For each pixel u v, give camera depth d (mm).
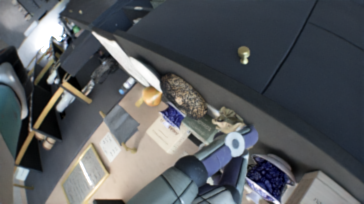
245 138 108
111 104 956
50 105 809
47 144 913
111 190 718
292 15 244
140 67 420
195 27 304
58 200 792
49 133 895
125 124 754
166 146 590
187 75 250
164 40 314
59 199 793
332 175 135
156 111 842
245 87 185
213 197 79
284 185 213
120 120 772
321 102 164
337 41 188
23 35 2944
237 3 307
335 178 133
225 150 98
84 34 678
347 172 106
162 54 260
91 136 925
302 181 183
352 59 166
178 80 275
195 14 329
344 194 125
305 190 154
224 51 250
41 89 1236
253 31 252
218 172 159
